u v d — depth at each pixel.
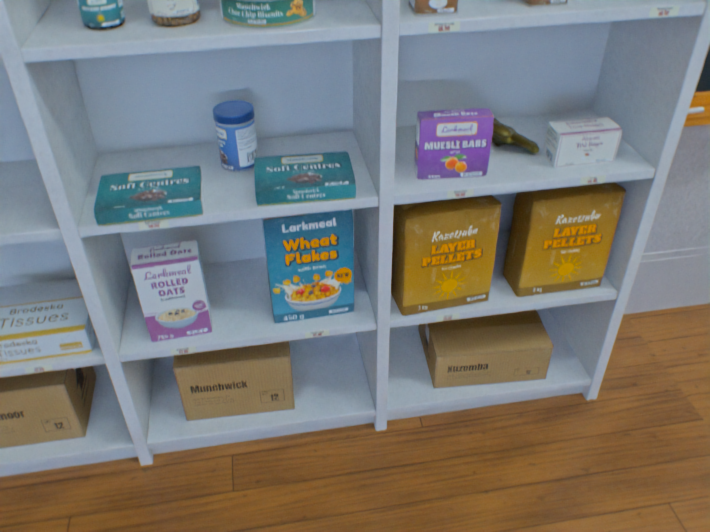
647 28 1.371
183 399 1.647
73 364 1.451
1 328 1.426
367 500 1.602
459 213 1.407
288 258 1.423
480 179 1.371
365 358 1.804
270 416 1.709
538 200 1.429
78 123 1.347
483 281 1.537
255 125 1.511
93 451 1.632
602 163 1.417
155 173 1.338
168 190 1.284
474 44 1.482
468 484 1.633
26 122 1.109
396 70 1.163
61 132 1.220
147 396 1.724
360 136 1.463
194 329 1.491
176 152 1.483
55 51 1.052
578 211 1.461
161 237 1.649
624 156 1.441
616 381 1.894
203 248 1.689
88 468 1.685
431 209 1.403
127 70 1.388
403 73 1.495
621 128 1.510
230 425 1.687
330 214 1.379
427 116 1.303
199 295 1.438
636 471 1.656
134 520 1.568
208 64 1.409
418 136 1.321
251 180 1.380
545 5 1.176
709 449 1.705
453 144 1.327
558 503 1.588
